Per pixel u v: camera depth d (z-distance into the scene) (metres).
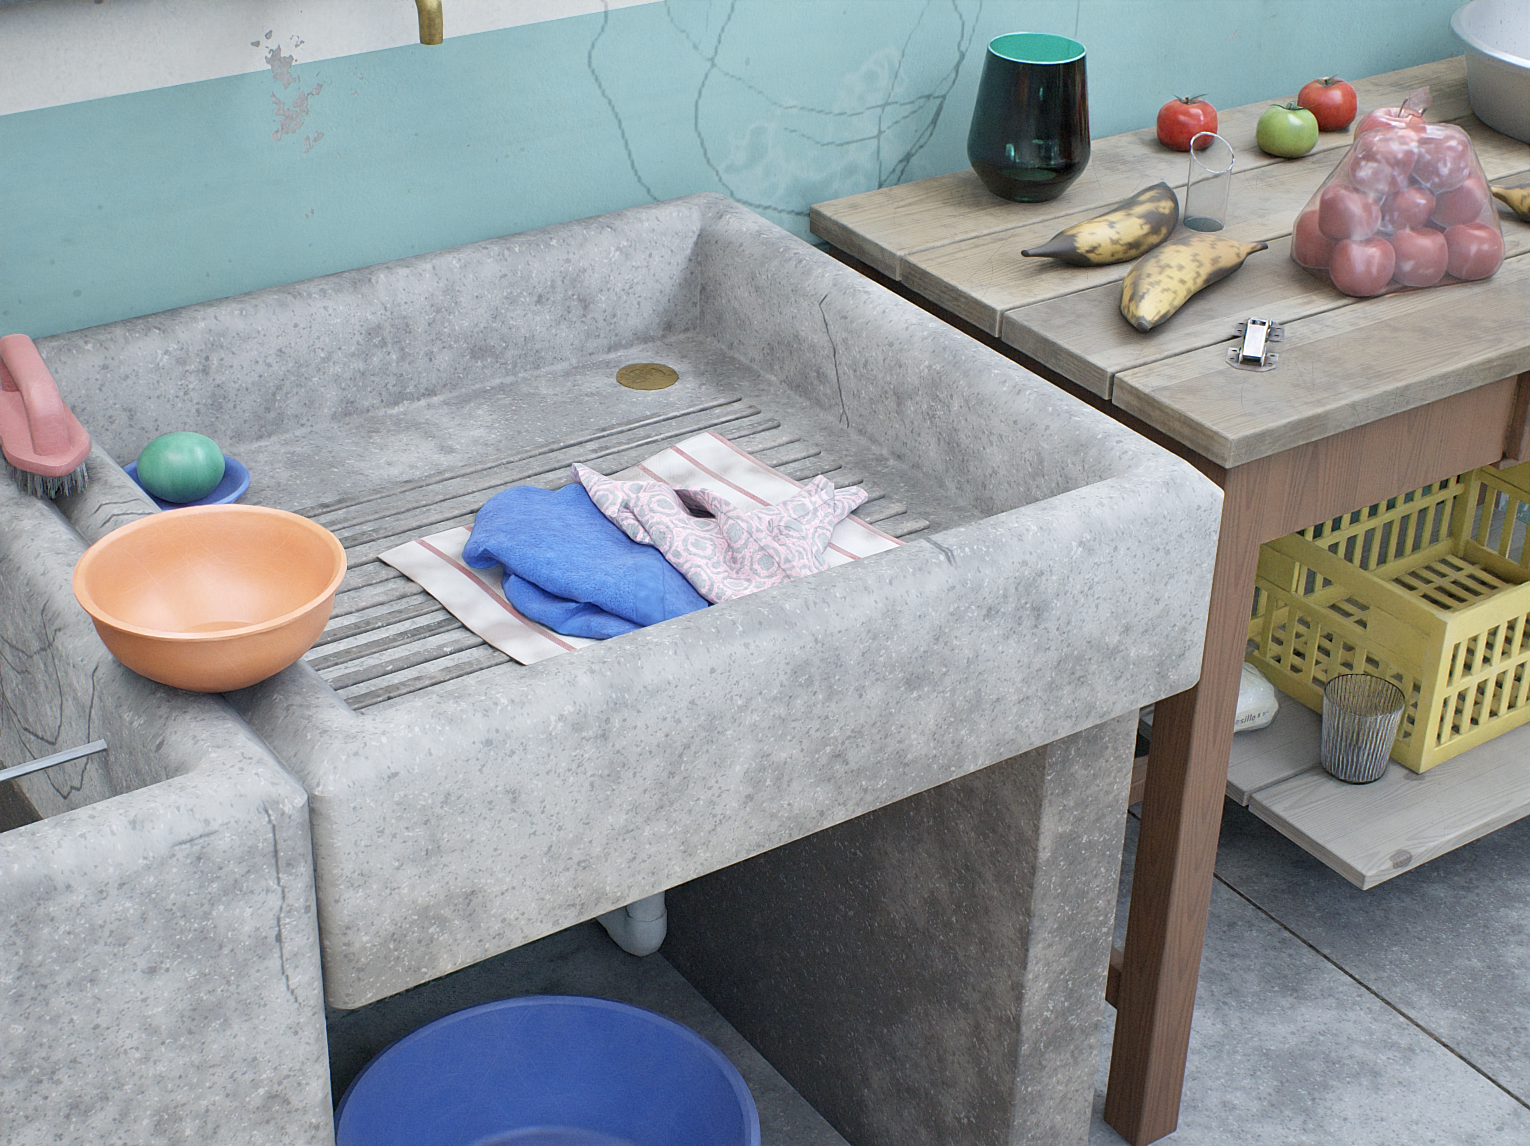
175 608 1.689
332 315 2.195
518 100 2.286
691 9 2.351
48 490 1.846
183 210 2.142
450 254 2.274
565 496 2.059
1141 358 2.211
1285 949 2.795
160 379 2.124
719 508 1.970
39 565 1.772
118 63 2.052
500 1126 2.492
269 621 1.567
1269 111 2.653
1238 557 2.179
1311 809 2.690
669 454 2.197
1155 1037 2.433
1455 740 2.769
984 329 2.322
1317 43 2.864
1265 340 2.214
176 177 2.125
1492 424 2.329
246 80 2.123
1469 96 2.809
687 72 2.380
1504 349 2.247
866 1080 2.436
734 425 2.264
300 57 2.143
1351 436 2.214
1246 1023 2.682
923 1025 2.316
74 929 1.490
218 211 2.161
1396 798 2.712
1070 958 2.173
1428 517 3.121
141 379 2.114
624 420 2.268
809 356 2.283
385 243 2.271
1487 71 2.716
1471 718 2.856
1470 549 3.171
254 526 1.699
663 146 2.401
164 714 1.610
